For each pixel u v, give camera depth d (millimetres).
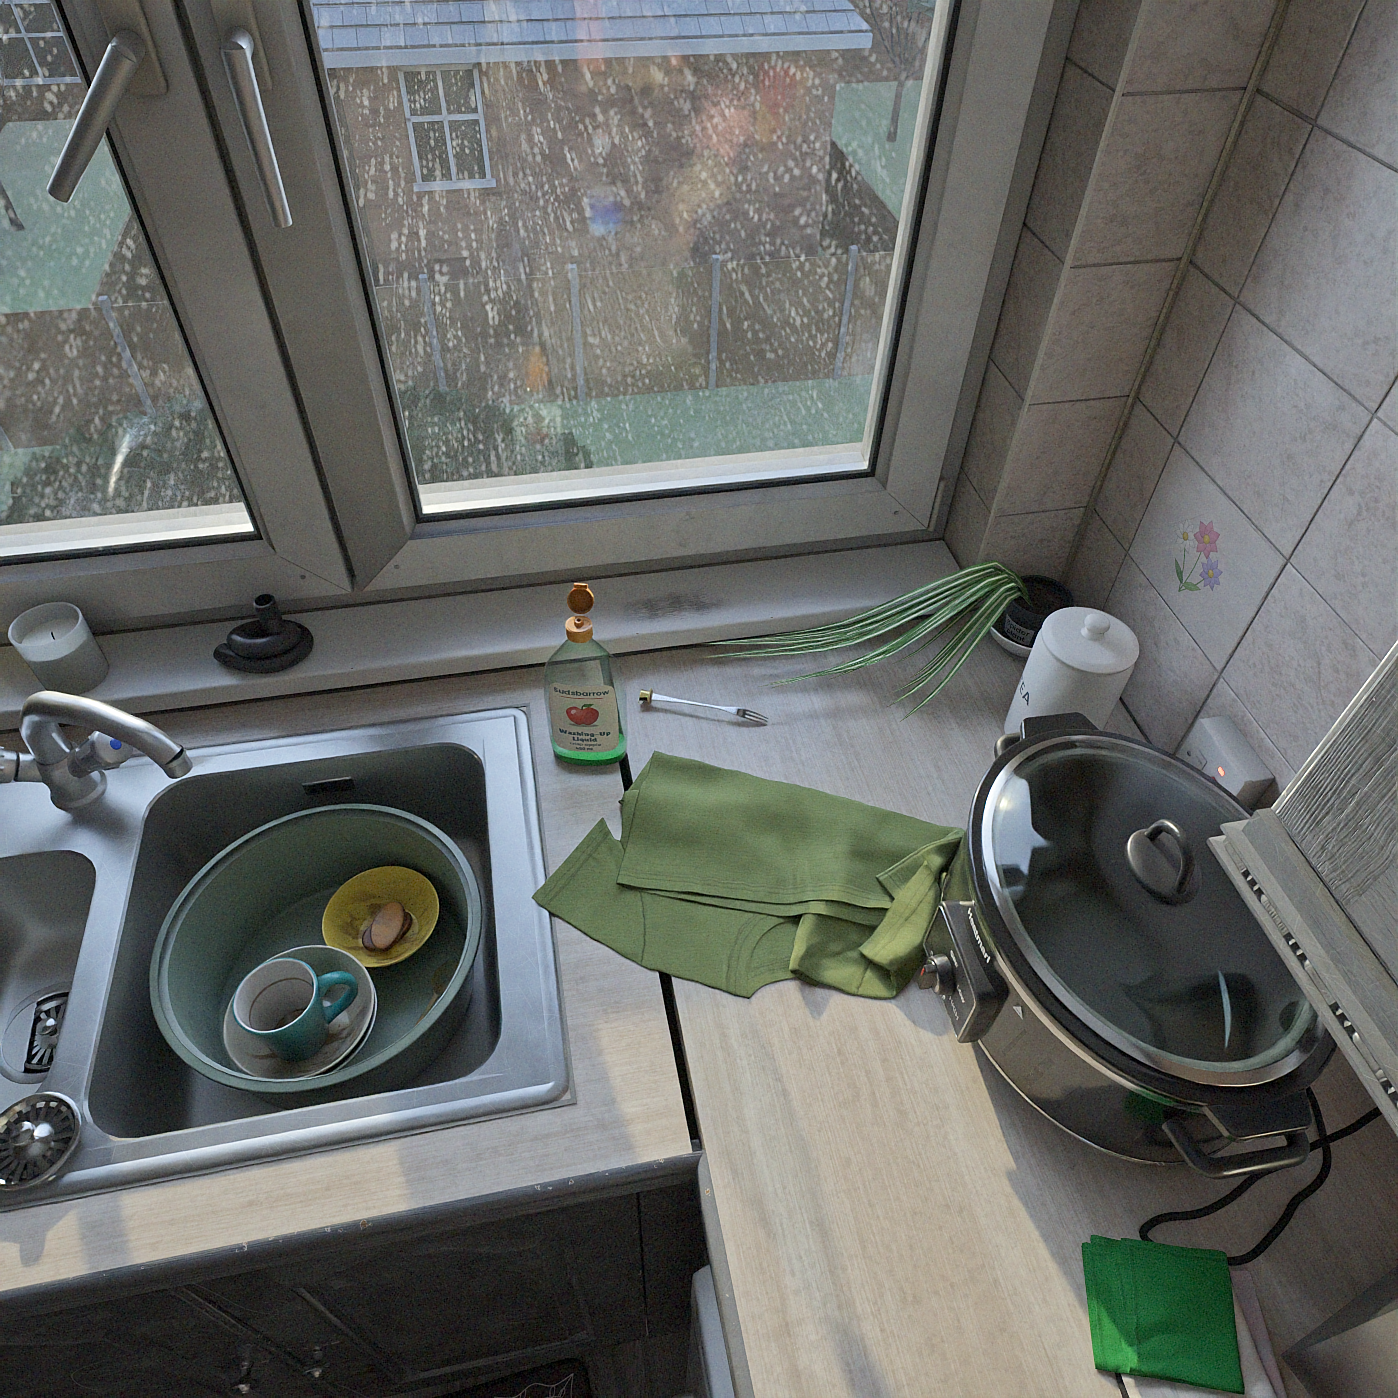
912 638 1194
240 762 1130
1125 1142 810
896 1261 803
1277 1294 792
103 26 765
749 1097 889
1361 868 476
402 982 1134
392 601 1255
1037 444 1144
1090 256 984
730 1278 792
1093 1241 814
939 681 1240
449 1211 823
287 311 947
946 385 1153
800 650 1221
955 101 932
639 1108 880
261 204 876
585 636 1002
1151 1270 790
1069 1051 778
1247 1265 806
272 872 1150
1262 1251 808
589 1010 941
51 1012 1071
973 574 1188
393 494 1115
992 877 842
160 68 784
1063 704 1071
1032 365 1077
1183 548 1070
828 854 1043
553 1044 914
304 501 1100
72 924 1118
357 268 945
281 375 991
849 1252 806
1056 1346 765
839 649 1275
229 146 839
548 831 1077
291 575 1168
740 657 1262
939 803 1113
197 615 1212
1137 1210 832
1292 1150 738
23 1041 1043
